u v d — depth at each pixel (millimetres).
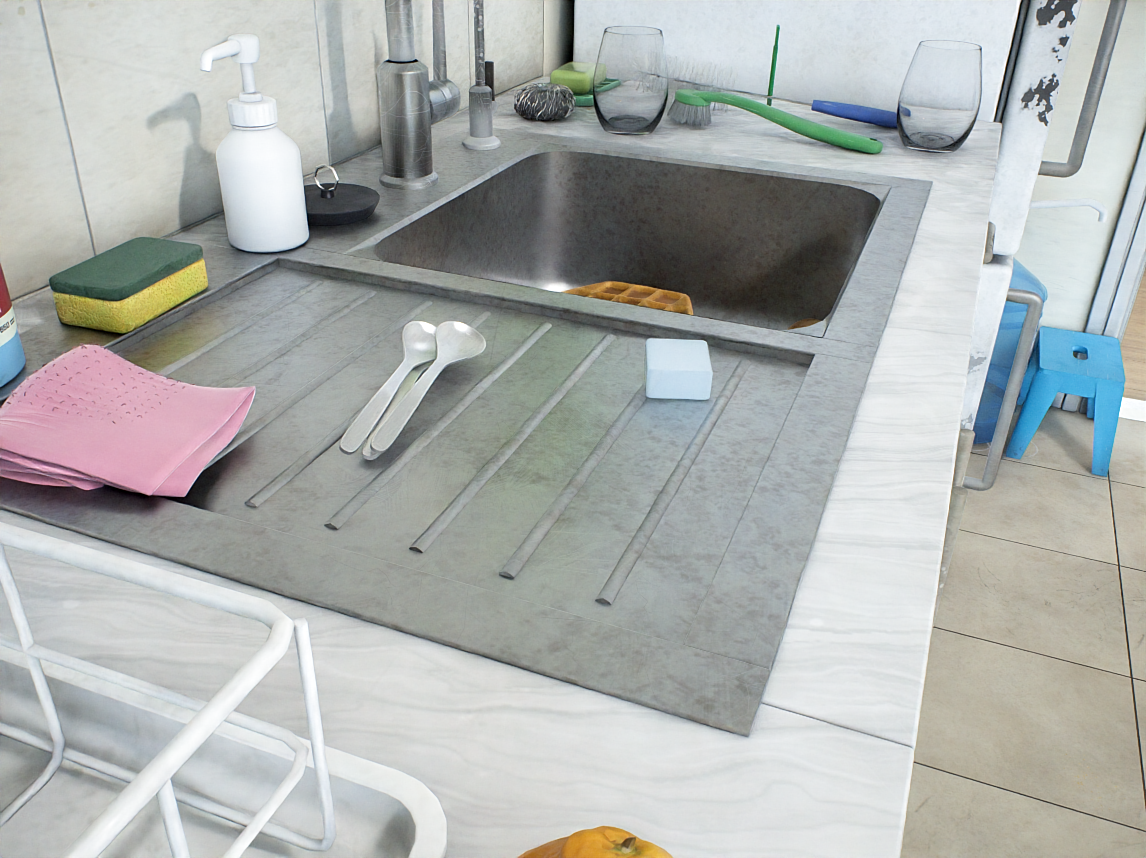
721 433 553
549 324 671
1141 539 2025
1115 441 2367
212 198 834
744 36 1303
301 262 747
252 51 705
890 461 521
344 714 361
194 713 330
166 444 492
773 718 364
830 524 471
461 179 939
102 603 410
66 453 473
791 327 894
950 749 1534
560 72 1244
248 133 724
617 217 1068
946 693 1637
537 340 652
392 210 854
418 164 904
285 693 369
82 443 480
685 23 1324
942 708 1608
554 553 455
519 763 343
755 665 384
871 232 832
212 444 514
